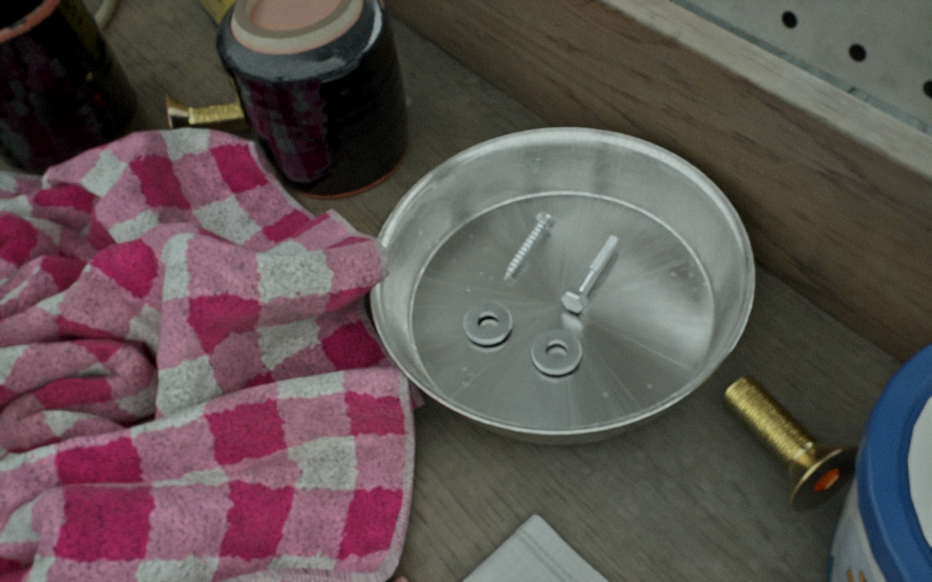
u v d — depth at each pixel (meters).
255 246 0.393
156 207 0.366
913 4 0.233
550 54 0.393
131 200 0.360
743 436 0.317
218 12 0.469
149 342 0.329
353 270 0.315
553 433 0.280
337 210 0.410
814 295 0.345
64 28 0.393
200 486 0.277
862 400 0.321
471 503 0.312
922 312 0.303
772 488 0.304
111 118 0.431
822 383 0.327
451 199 0.370
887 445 0.220
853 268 0.318
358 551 0.301
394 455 0.319
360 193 0.415
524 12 0.390
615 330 0.337
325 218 0.374
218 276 0.301
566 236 0.369
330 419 0.308
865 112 0.287
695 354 0.327
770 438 0.299
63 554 0.243
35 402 0.304
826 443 0.312
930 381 0.231
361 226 0.402
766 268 0.360
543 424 0.315
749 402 0.308
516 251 0.367
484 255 0.368
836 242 0.317
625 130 0.382
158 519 0.261
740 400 0.310
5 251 0.355
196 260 0.302
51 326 0.314
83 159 0.379
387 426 0.314
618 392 0.320
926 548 0.205
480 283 0.359
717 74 0.314
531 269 0.360
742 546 0.293
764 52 0.311
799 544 0.291
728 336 0.299
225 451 0.302
